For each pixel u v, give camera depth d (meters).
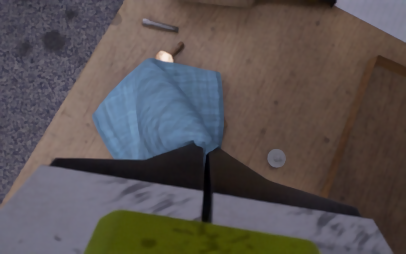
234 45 0.371
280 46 0.376
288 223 0.078
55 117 0.346
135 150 0.322
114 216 0.055
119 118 0.335
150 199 0.078
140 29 0.364
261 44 0.374
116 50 0.359
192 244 0.050
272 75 0.371
